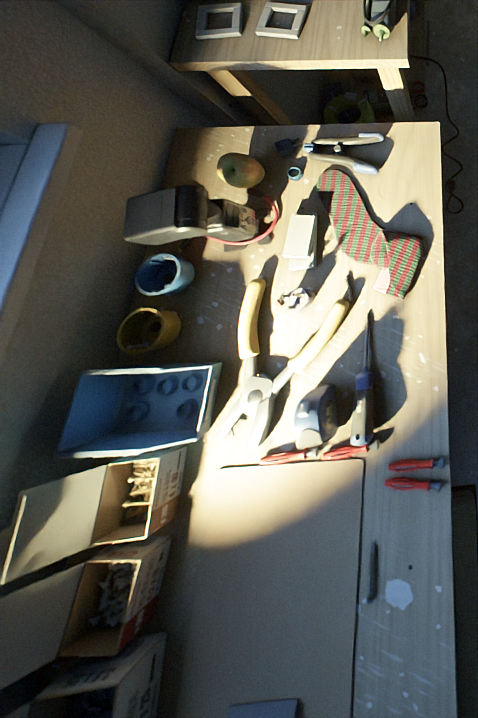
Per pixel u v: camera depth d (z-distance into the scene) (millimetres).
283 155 637
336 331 550
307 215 597
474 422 1180
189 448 491
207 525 462
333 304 563
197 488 476
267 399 496
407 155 657
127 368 479
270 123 823
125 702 373
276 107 816
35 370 433
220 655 422
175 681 415
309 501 475
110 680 372
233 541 458
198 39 599
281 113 838
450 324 1280
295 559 455
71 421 437
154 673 407
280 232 598
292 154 646
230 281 567
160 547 440
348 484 484
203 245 584
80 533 410
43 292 445
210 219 487
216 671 417
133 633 406
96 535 421
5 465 401
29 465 423
